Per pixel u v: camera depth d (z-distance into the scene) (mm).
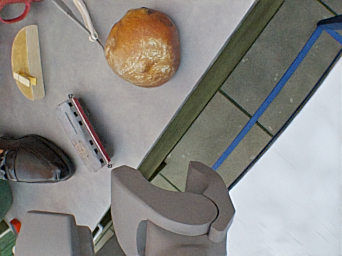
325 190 337
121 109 418
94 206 536
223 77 999
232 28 304
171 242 185
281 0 803
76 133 415
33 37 441
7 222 844
